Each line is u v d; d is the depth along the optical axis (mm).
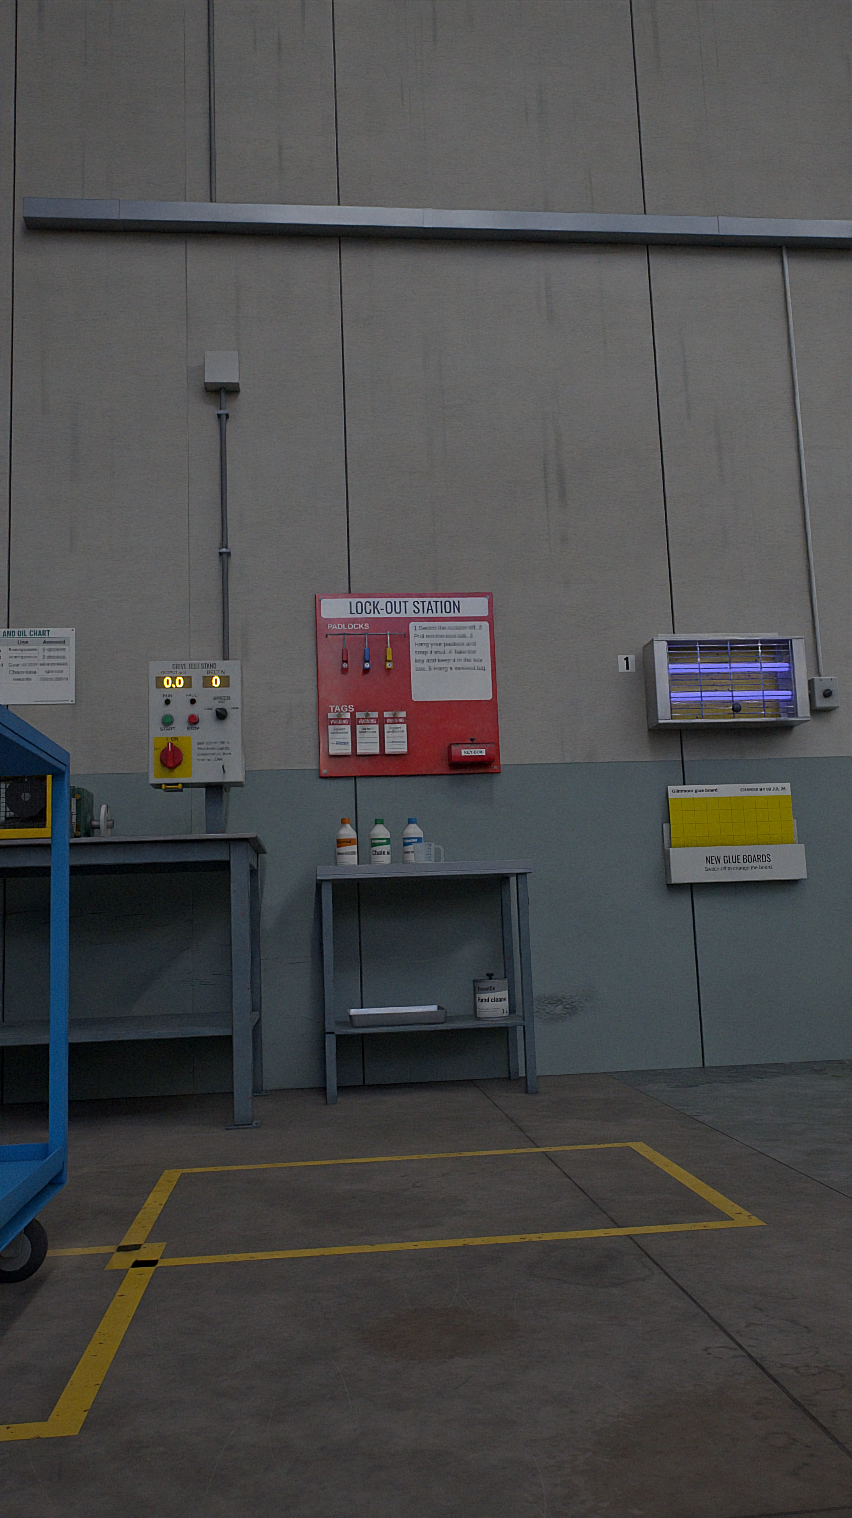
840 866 3986
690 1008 3863
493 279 4166
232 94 4166
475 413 4086
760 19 4433
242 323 4046
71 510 3890
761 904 3939
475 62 4283
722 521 4123
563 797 3922
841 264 4318
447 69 4267
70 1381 1338
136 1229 2013
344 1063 3724
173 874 3754
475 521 4029
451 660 3935
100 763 3781
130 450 3940
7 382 3930
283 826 3812
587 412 4130
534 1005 3812
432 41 4277
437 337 4113
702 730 4005
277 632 3902
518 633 3988
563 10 4351
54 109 4088
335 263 4113
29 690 3788
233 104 4160
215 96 4158
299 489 3981
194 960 3722
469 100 4258
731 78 4383
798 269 4297
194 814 3788
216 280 4059
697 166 4315
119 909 3721
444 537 4010
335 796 3844
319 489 3989
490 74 4282
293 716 3867
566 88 4306
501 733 3931
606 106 4312
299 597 3927
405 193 4179
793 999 3903
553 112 4286
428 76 4255
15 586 3835
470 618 3963
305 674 3892
